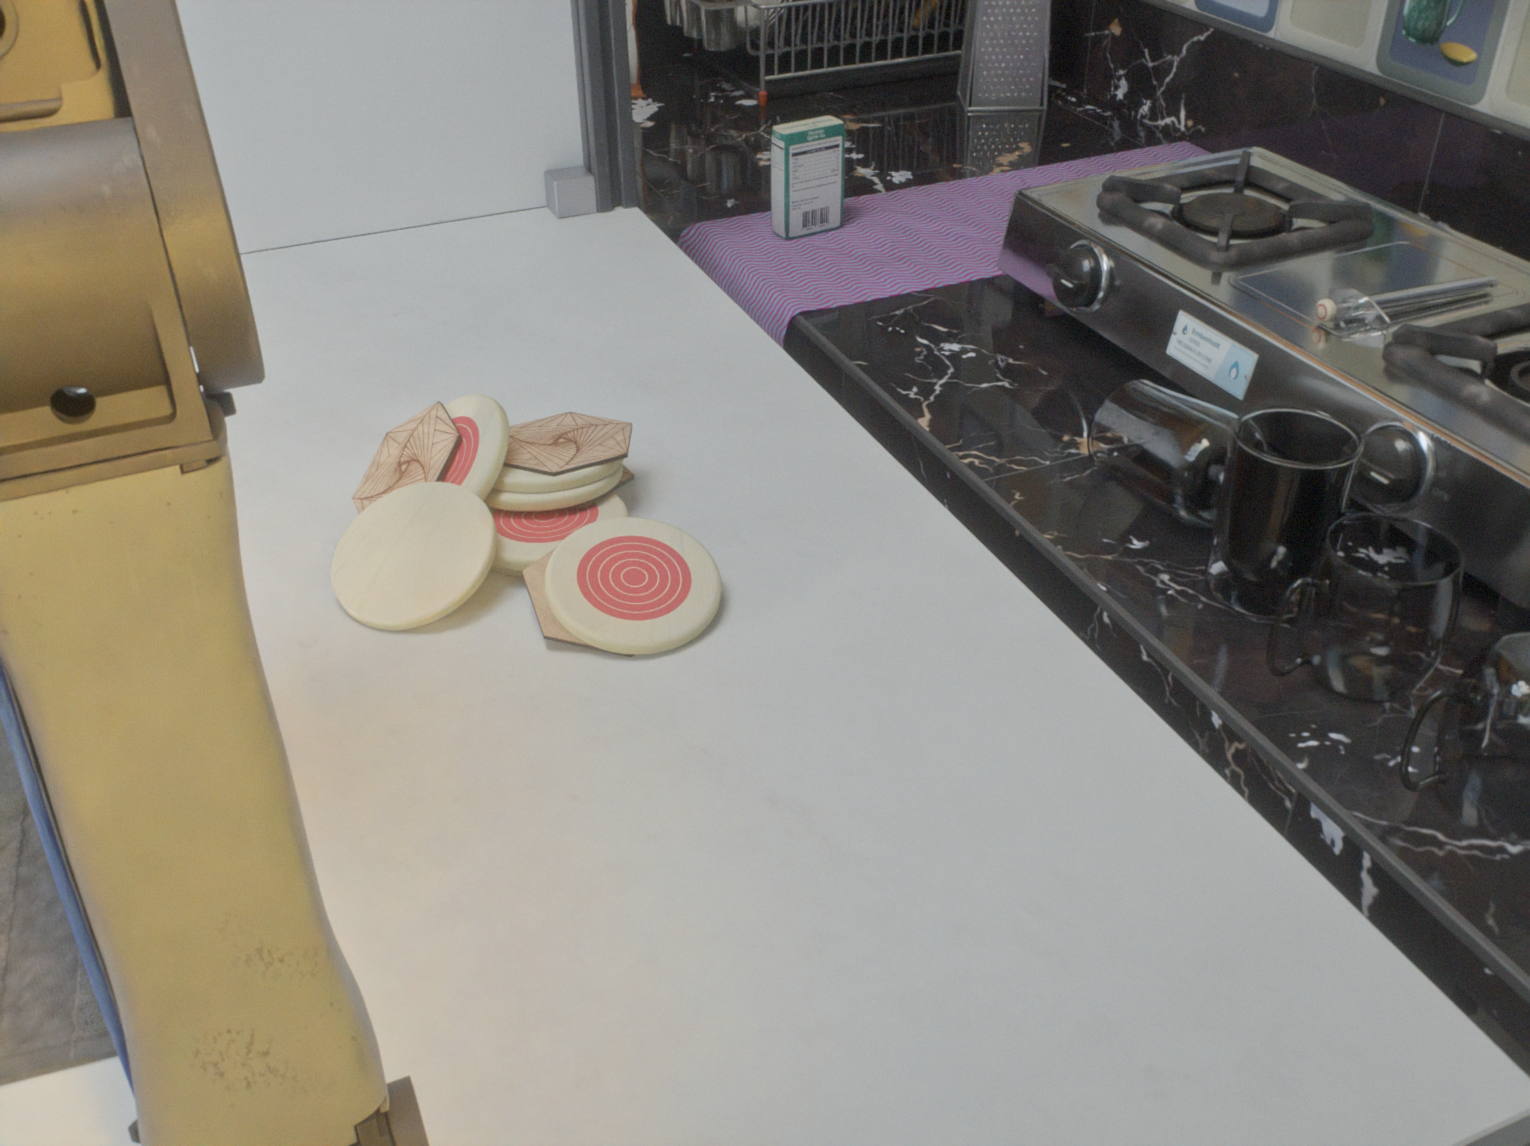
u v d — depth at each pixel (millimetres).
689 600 826
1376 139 1521
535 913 654
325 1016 373
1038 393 1245
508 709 772
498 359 1121
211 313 310
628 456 995
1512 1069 580
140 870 343
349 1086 378
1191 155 1750
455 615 843
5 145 302
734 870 674
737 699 777
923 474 1203
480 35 1288
